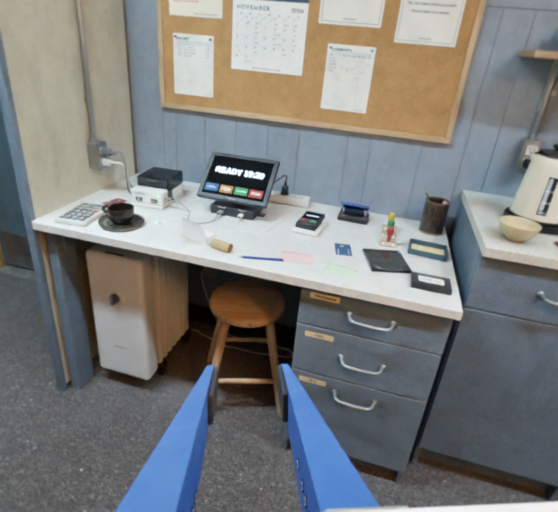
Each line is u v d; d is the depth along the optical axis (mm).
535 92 1407
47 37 1323
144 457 1490
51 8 1316
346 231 1527
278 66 1580
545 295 1152
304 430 129
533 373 1255
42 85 1339
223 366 1930
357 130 1592
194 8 1578
